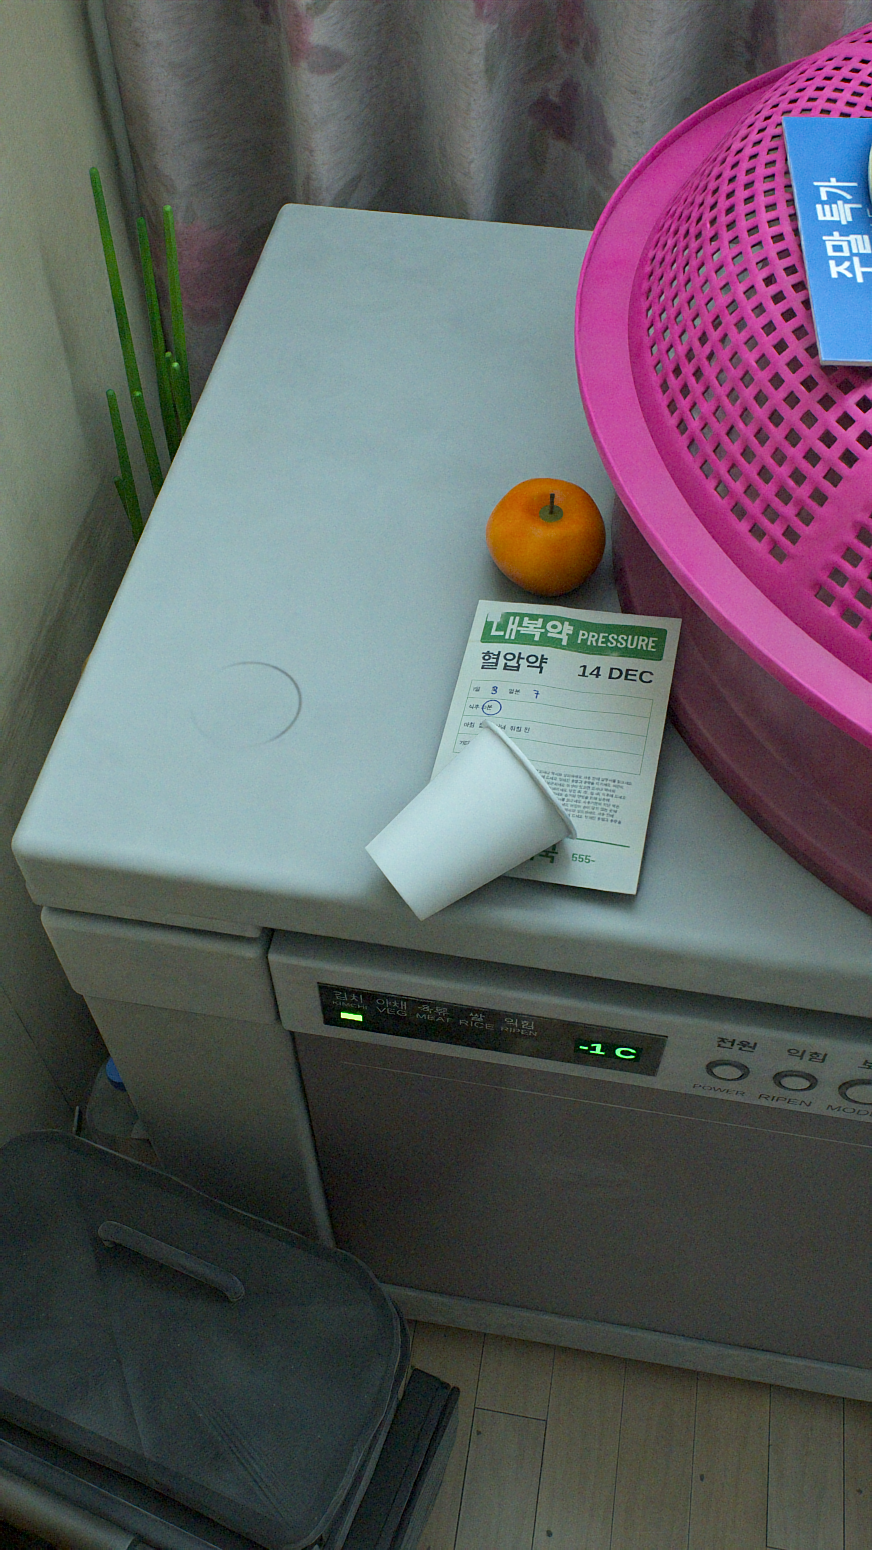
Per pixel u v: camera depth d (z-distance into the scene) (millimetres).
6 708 1149
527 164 1197
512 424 971
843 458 683
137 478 1386
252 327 1040
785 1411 1412
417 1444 1035
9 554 1115
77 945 841
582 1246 1168
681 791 781
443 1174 1087
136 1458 887
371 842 714
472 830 691
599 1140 977
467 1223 1172
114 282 1100
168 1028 931
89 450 1252
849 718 596
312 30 1053
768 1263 1121
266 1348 923
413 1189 1127
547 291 1064
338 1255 961
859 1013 744
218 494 930
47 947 1315
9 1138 1285
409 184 1236
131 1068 1000
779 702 759
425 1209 1161
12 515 1111
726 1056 808
